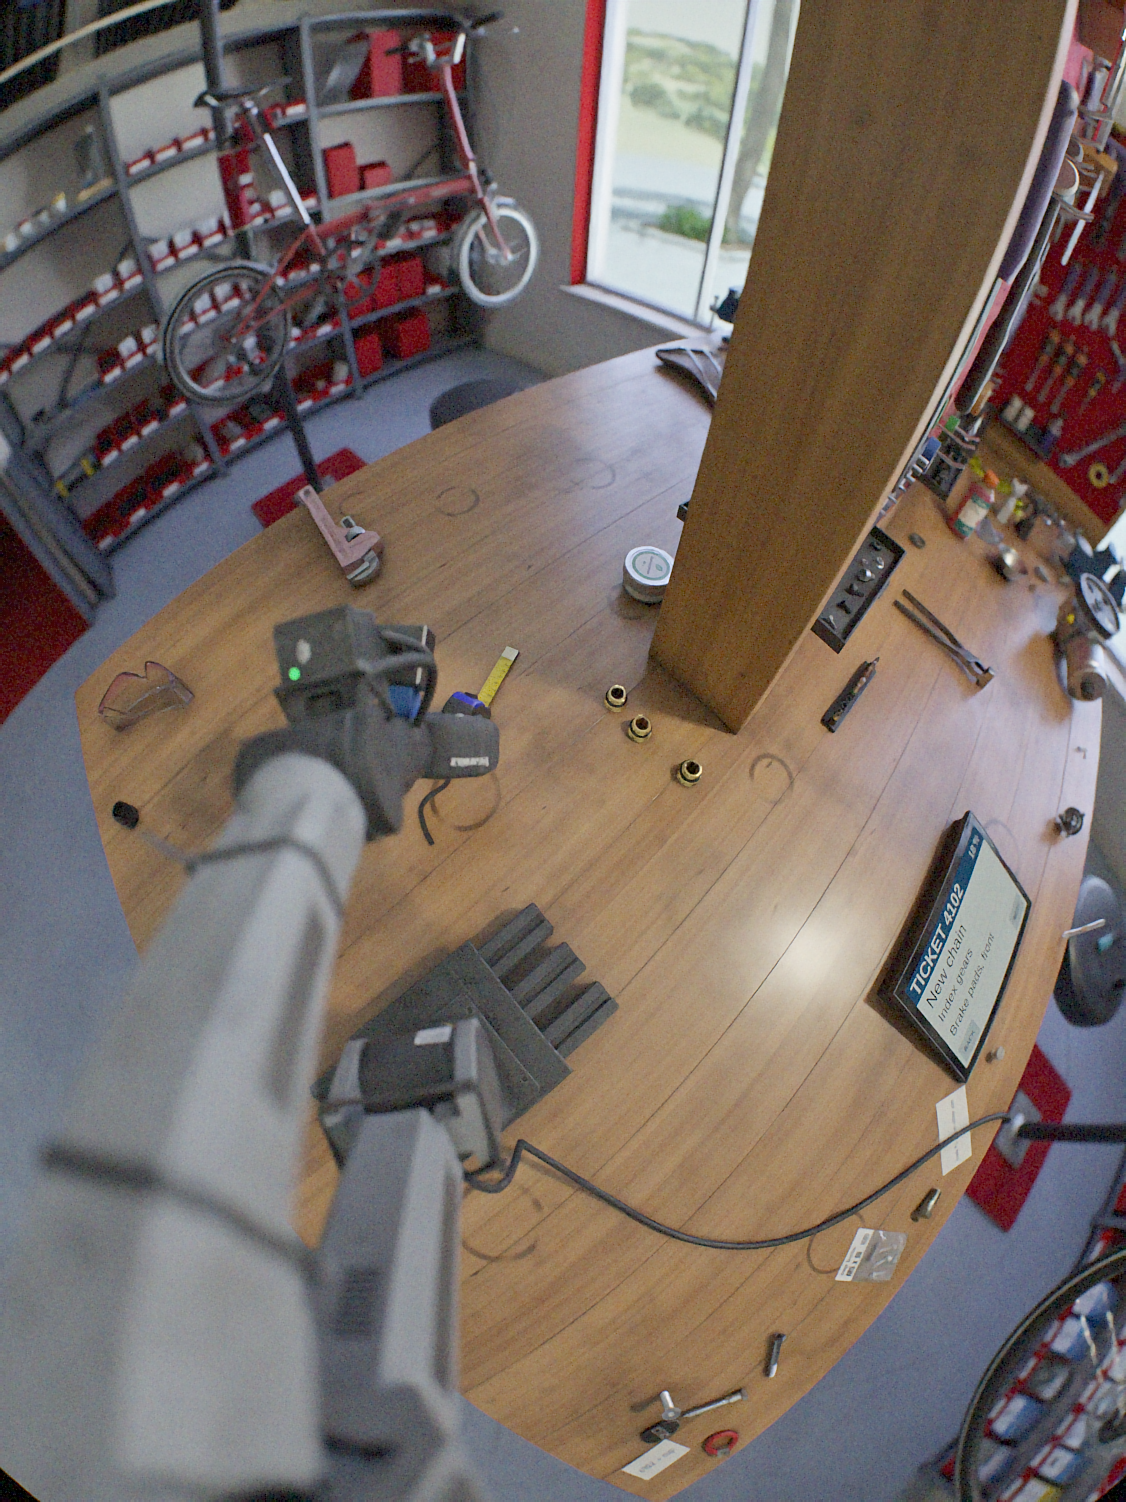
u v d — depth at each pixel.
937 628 0.647
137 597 1.723
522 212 1.247
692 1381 0.231
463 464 0.737
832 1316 0.254
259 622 0.582
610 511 0.695
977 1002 0.390
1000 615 0.686
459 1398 0.614
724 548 0.397
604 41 0.885
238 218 0.855
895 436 0.228
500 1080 0.328
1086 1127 0.636
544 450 0.761
